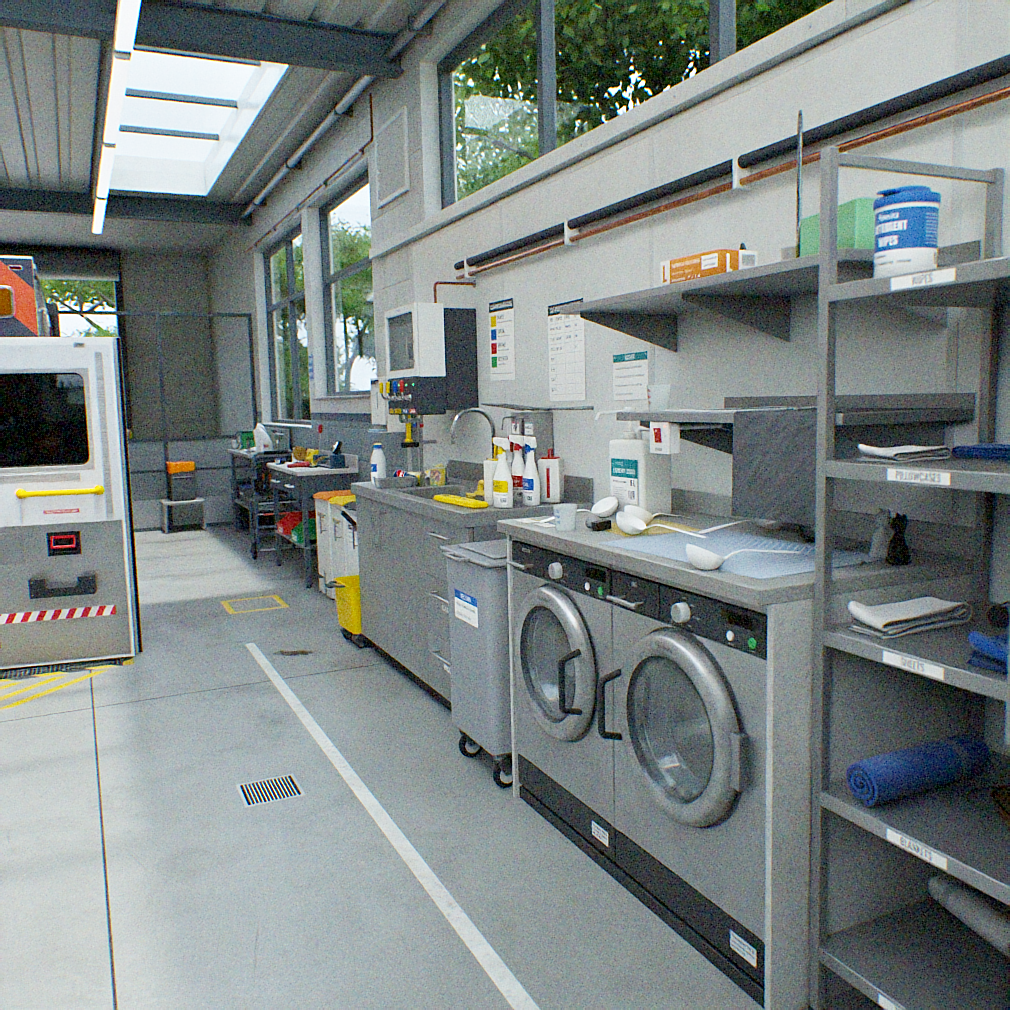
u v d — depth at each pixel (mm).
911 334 2187
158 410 12657
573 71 9524
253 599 6166
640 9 8430
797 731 1873
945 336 2103
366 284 29634
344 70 5114
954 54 2032
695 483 2992
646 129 3117
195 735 3654
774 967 1905
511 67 9762
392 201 5514
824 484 1797
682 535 2497
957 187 2046
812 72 2412
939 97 2028
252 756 3421
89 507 4659
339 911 2367
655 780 2202
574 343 3630
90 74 5630
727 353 2801
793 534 2475
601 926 2271
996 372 1982
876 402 2289
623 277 3290
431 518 3714
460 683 3236
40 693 4241
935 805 1791
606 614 2415
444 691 3718
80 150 7286
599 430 3513
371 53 5131
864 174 2280
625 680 2267
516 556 2882
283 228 8275
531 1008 1972
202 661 4705
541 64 3944
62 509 4622
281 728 3708
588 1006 1975
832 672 1900
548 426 3833
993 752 2042
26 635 4630
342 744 3519
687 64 9656
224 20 4784
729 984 2037
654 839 2281
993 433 1995
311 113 6497
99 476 4659
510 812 2907
